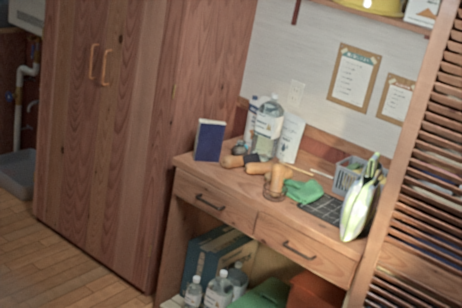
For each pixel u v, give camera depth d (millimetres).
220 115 2969
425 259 2022
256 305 2783
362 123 2664
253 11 2858
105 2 2766
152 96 2712
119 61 2792
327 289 2605
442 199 1986
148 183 2846
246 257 3034
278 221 2370
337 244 2230
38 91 4013
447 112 1869
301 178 2683
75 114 3064
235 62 2900
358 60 2606
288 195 2473
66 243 3362
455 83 1841
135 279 3051
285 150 2798
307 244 2309
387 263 2095
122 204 2990
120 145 2908
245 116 3031
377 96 2596
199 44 2638
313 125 2815
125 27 2723
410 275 2052
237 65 2922
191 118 2794
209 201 2567
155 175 2806
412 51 2464
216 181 2521
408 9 2235
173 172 2842
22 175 3890
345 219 2221
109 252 3132
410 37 2457
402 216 2026
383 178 2573
